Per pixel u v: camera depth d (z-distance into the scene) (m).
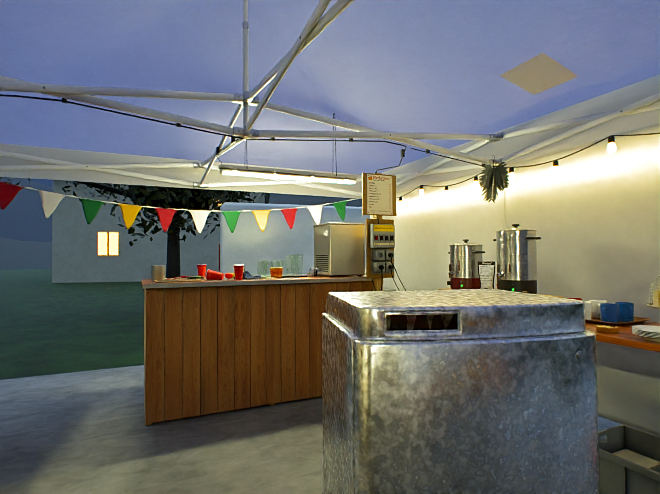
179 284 2.789
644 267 2.357
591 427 1.205
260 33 2.939
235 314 2.992
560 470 1.165
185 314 2.850
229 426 2.729
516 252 2.569
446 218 3.871
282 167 4.564
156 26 2.747
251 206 6.965
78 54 2.711
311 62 3.166
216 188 4.288
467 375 1.116
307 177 3.553
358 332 1.168
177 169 4.126
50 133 3.468
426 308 1.143
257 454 2.337
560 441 1.168
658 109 2.290
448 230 3.846
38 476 2.114
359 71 3.030
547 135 2.910
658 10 1.873
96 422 2.810
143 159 3.999
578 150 2.714
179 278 3.134
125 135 3.638
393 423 1.101
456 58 2.547
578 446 1.187
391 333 1.139
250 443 2.476
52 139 3.557
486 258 3.427
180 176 4.136
